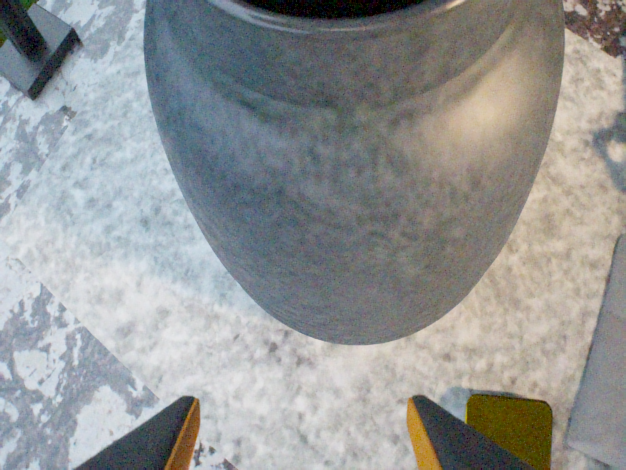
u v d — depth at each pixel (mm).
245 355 340
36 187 397
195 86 183
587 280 330
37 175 401
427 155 169
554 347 320
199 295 356
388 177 171
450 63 156
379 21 138
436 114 166
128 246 373
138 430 127
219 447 324
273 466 318
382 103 160
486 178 180
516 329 326
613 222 339
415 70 152
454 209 182
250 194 184
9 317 367
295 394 330
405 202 175
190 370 341
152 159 392
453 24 144
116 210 383
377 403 323
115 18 441
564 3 397
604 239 336
